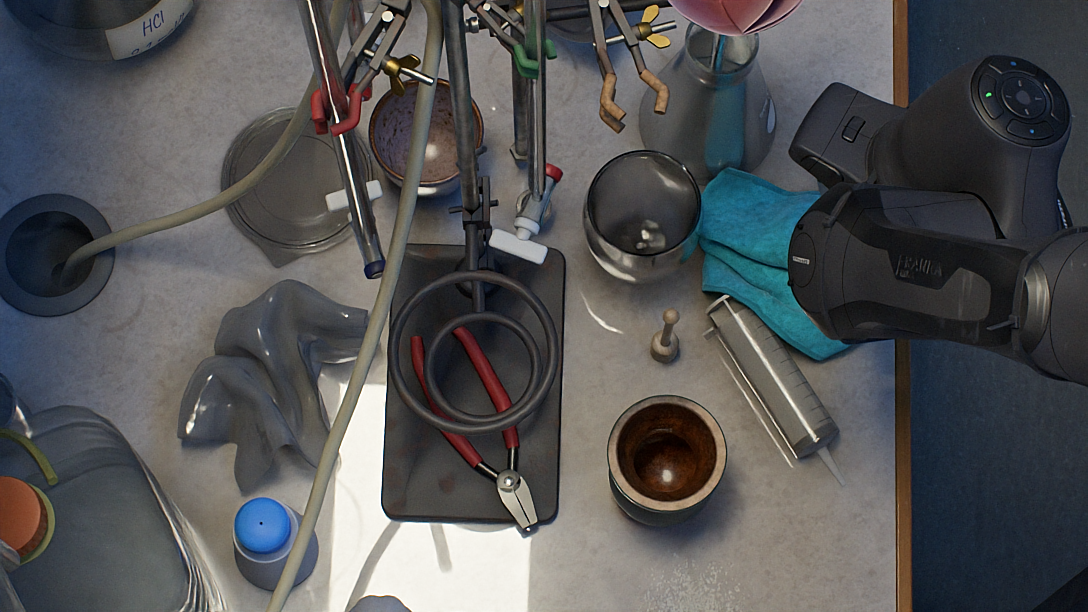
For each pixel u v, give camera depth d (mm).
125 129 1982
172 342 1934
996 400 2744
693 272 1946
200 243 1956
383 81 1991
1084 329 1428
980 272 1476
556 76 1991
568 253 1951
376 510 1897
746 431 1912
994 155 1618
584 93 1987
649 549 1887
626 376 1924
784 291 1924
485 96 1987
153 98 1989
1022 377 2751
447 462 1894
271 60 1997
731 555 1886
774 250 1909
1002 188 1620
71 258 1965
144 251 1954
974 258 1483
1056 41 2859
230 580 1883
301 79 1992
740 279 1926
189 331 1936
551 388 1909
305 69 1995
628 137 1977
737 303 1918
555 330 1737
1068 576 2691
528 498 1875
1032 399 2744
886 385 1921
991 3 2872
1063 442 2731
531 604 1877
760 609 1874
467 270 1748
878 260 1563
